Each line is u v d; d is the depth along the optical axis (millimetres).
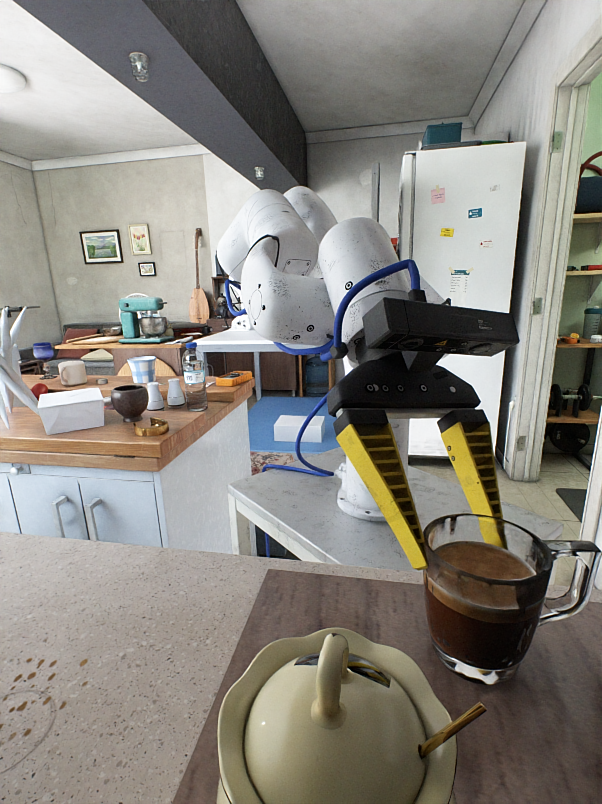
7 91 2995
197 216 4650
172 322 4820
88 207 4861
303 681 168
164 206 4690
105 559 429
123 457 949
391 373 349
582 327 2701
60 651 320
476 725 256
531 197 2353
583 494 2347
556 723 255
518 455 2505
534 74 2352
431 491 713
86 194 4824
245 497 715
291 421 2693
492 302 2432
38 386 1459
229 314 4496
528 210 2397
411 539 289
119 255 4931
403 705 165
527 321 2327
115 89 3160
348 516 644
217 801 168
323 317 449
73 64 2798
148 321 3004
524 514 634
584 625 327
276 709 162
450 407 369
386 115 3807
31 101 3312
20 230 4731
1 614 359
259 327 453
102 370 4385
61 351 4891
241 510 739
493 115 3255
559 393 2509
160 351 2990
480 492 331
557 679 284
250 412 3294
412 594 365
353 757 144
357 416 316
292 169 3647
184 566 414
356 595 366
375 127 4041
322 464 835
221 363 3734
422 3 2299
